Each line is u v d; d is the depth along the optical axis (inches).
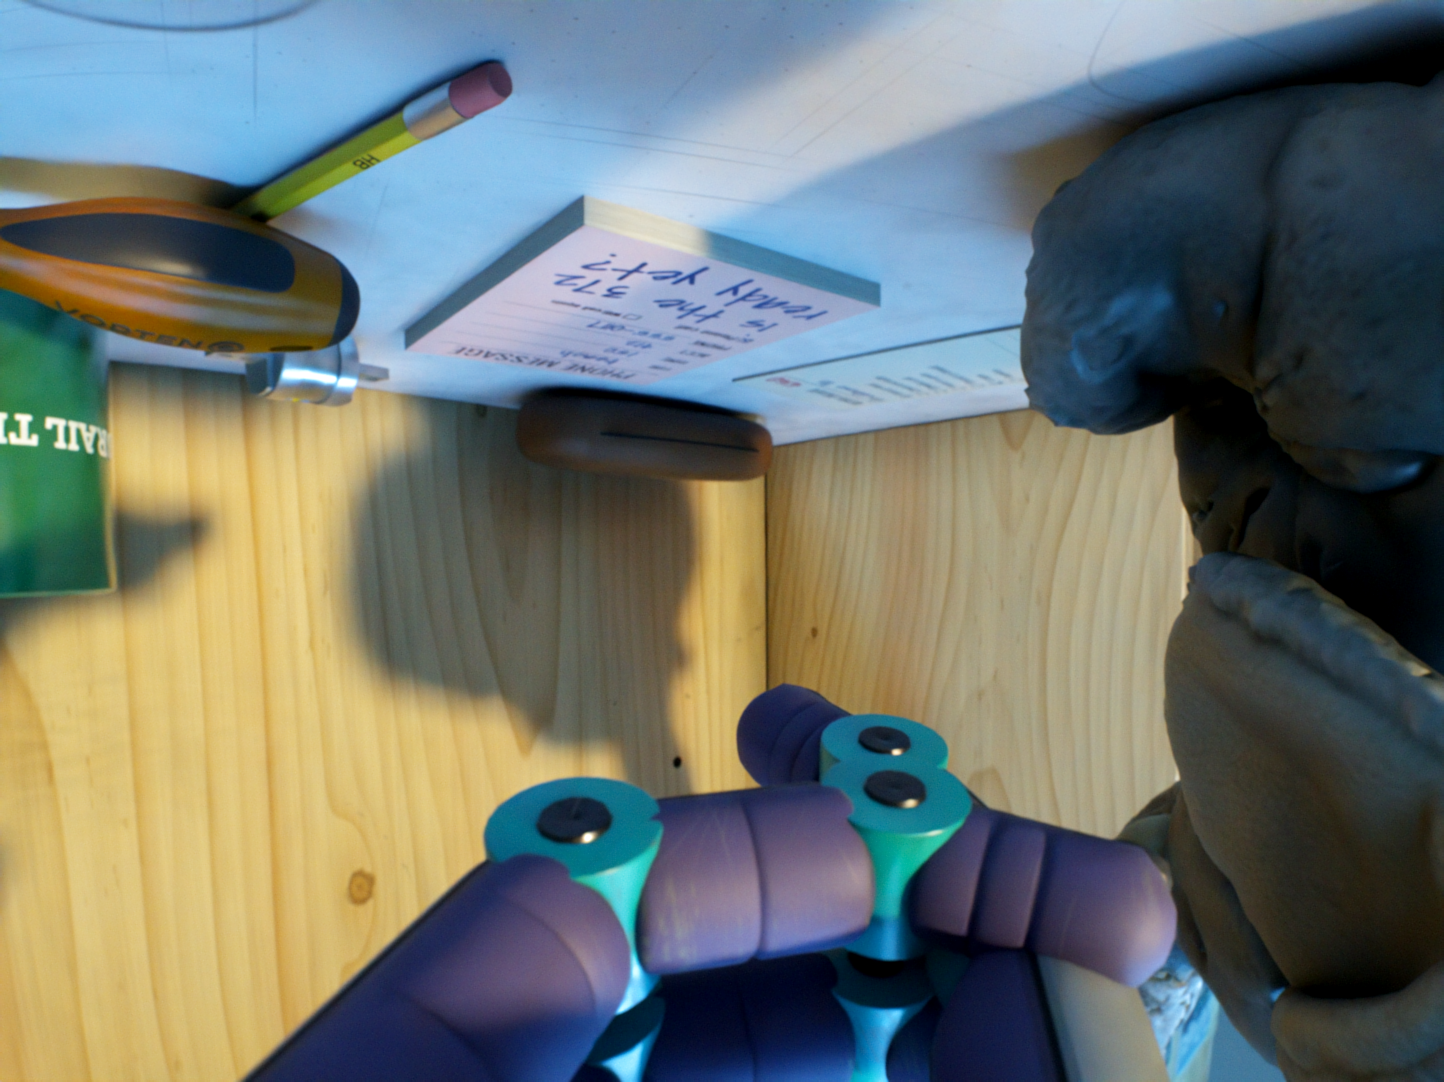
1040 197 7.85
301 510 15.17
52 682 12.36
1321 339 4.87
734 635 23.62
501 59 5.54
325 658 15.61
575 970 2.24
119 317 6.51
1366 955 5.36
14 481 8.59
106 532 9.98
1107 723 17.72
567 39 5.35
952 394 17.19
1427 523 4.81
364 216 8.06
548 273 9.12
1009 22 5.13
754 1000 3.00
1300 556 5.95
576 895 2.39
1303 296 4.89
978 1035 2.41
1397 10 4.41
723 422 17.98
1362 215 4.48
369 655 16.22
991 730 19.65
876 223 8.58
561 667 19.47
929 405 18.34
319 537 15.43
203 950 14.11
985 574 19.54
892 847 2.73
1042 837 2.71
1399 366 4.46
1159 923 2.50
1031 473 18.60
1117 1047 2.24
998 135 6.67
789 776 4.20
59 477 9.08
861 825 2.75
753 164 7.27
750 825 2.74
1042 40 5.31
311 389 11.33
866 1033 3.03
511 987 2.07
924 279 10.29
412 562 16.78
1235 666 5.32
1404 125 4.37
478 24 5.12
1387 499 5.12
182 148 6.36
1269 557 6.32
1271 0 4.61
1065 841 2.69
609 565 20.35
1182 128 5.69
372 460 16.09
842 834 2.74
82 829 12.71
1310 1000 5.22
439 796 17.41
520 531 18.54
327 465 15.47
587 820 2.67
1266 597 4.98
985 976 2.59
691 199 7.98
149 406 13.21
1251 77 5.53
